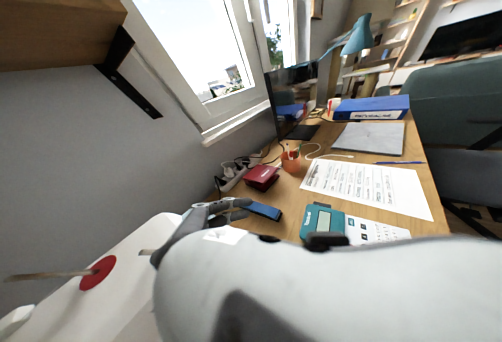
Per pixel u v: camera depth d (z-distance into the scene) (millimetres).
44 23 115
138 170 328
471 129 995
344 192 373
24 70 185
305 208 330
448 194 524
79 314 94
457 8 1976
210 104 489
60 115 218
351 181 399
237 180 509
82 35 145
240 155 638
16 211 213
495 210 489
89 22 128
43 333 89
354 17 1107
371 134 555
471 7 1924
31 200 221
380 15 1040
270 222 351
